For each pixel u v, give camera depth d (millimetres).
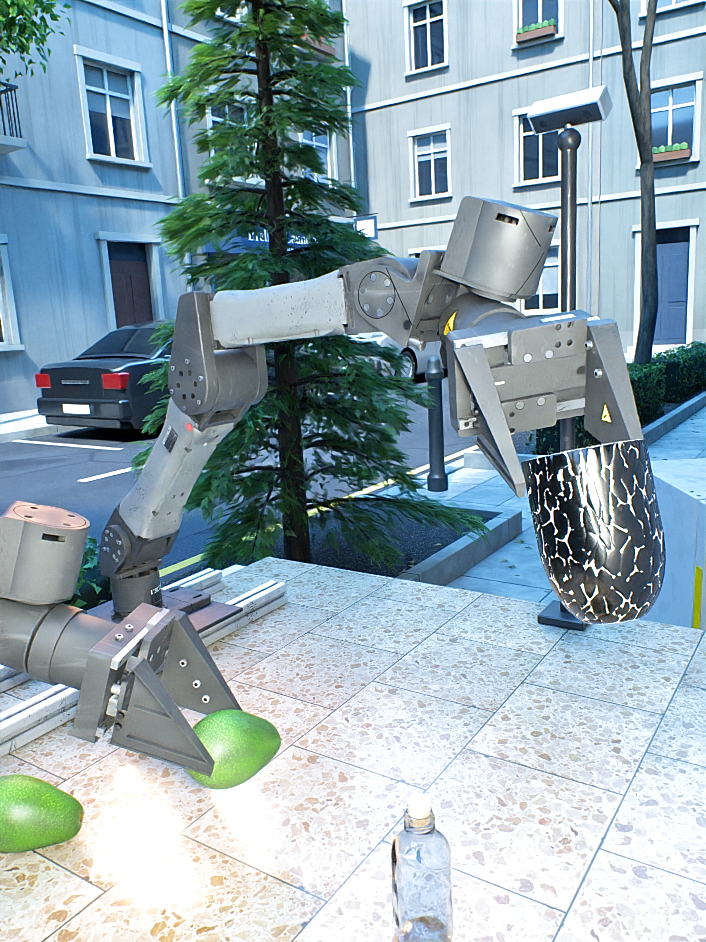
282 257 3041
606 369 486
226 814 648
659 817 615
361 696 835
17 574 570
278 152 3106
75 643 578
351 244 3113
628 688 821
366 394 3092
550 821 617
